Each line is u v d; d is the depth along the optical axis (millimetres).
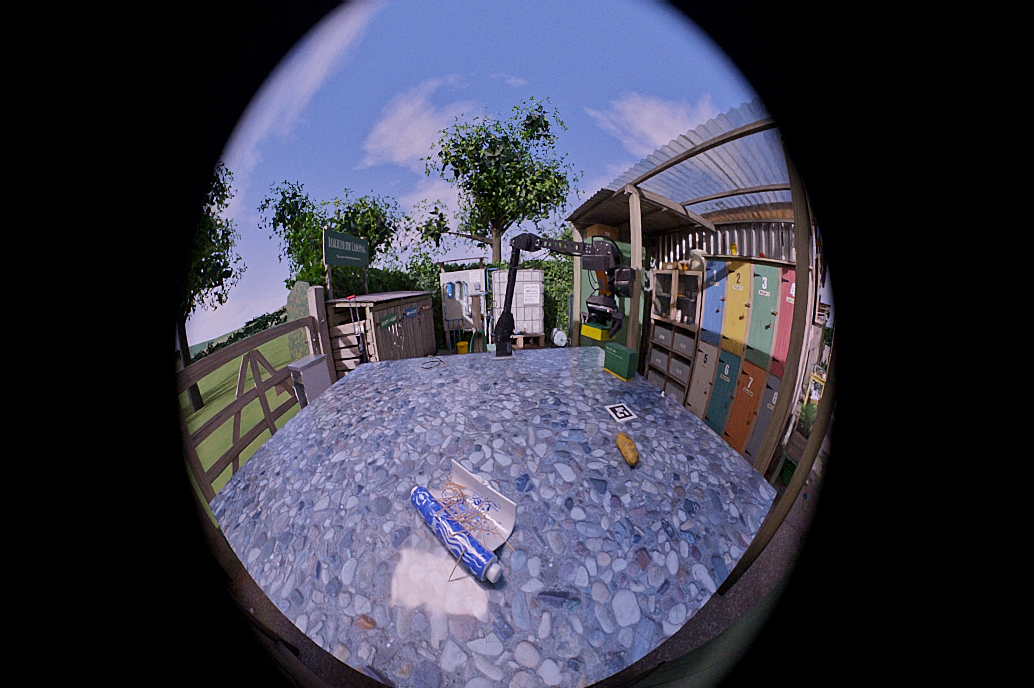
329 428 518
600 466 404
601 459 423
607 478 371
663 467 354
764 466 298
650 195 1138
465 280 4354
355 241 2282
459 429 564
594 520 293
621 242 2041
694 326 1621
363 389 807
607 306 505
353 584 168
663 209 1407
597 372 882
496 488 382
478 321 2119
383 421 587
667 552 195
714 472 279
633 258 1312
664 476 331
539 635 150
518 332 3607
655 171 843
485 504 334
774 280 473
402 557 236
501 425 577
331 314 1783
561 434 523
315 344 1604
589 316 569
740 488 203
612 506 309
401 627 141
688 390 1695
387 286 3584
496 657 128
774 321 531
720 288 1103
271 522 166
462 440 520
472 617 173
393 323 2384
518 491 373
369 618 135
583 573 216
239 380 575
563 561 240
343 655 72
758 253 707
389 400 717
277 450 352
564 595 193
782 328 452
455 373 949
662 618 116
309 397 1154
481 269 4319
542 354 1151
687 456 355
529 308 3608
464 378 892
